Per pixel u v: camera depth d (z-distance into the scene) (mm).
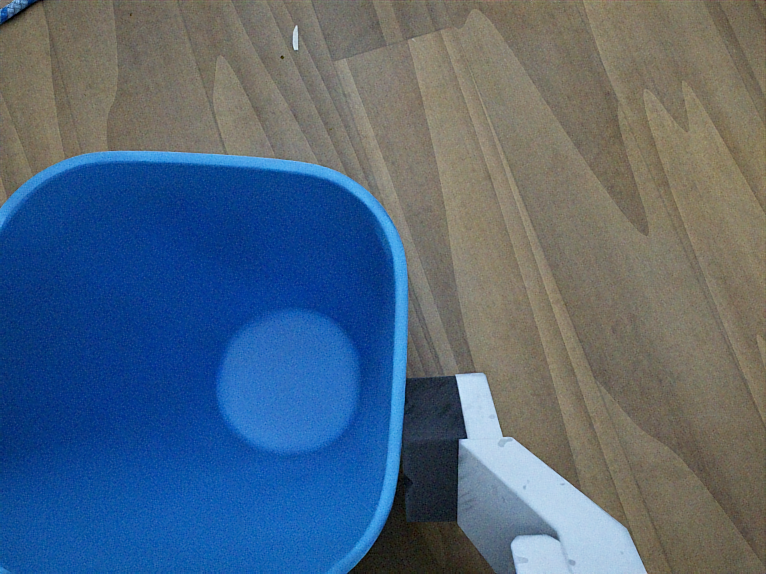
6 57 196
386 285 94
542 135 195
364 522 79
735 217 191
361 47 199
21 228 86
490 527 78
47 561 79
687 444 177
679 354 182
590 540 62
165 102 194
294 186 90
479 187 191
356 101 196
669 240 189
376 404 108
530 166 193
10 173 188
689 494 174
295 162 85
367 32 201
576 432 177
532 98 197
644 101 198
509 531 74
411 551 169
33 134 191
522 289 185
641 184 192
